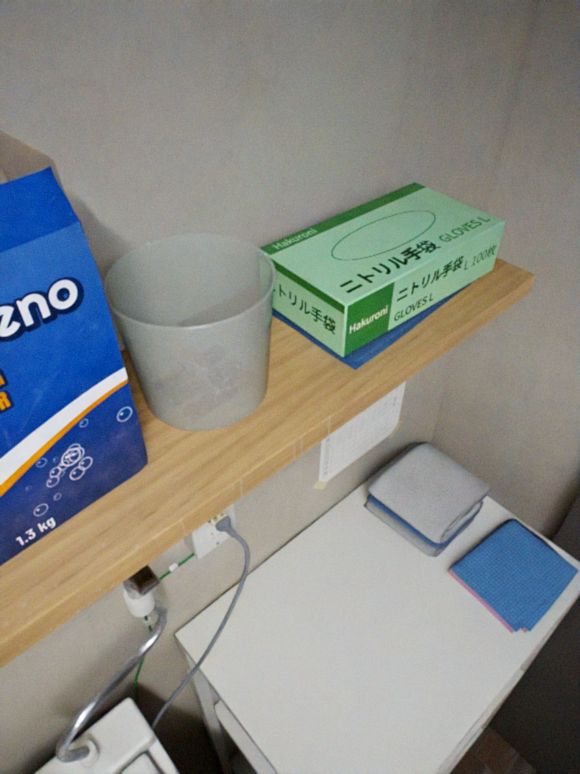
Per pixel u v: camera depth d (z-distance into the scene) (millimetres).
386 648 906
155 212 505
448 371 1150
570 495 1061
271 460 459
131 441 422
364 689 863
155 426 482
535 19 735
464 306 601
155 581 592
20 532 387
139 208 492
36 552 398
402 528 1042
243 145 531
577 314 882
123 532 409
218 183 534
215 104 490
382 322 546
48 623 374
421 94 663
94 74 412
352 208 685
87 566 390
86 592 384
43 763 867
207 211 542
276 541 1017
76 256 317
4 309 301
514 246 909
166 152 482
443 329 573
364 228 590
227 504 448
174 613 901
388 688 863
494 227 591
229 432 476
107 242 488
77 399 365
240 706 848
